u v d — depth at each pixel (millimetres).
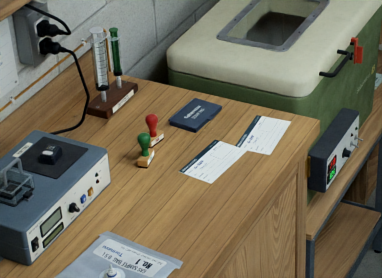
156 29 2454
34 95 2029
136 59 2397
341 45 2276
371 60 2556
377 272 2934
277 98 2169
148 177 1888
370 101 2652
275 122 2025
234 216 1774
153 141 1965
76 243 1732
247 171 1888
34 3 1943
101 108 2069
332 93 2313
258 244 1927
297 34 2280
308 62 2174
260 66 2170
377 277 2916
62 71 2108
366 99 2609
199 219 1772
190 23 2617
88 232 1756
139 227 1761
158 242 1723
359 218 2894
